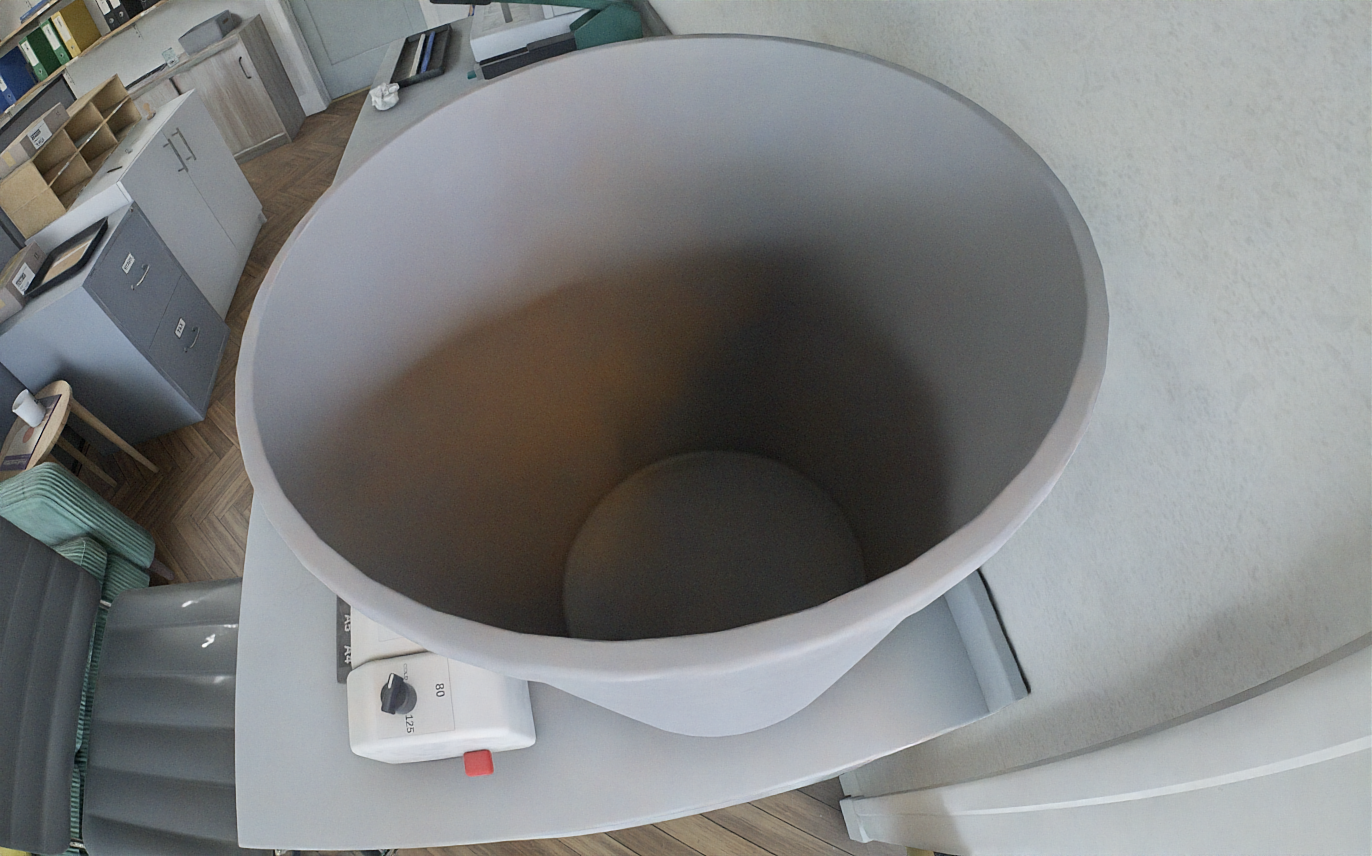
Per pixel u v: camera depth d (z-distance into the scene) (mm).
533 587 411
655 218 356
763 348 425
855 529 467
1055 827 292
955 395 282
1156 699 222
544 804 386
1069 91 203
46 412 1334
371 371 262
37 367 1459
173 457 1821
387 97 1036
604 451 484
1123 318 216
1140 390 215
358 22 3109
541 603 417
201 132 2056
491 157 292
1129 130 179
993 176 216
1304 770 117
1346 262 106
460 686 366
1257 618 160
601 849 1083
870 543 437
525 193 316
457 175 285
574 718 422
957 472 270
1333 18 81
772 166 317
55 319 1364
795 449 489
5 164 1307
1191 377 183
